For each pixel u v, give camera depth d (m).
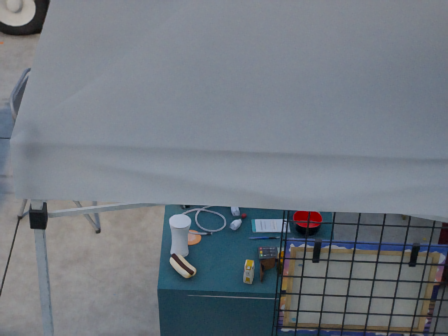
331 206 3.096
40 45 3.367
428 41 3.241
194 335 4.804
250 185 3.059
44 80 3.186
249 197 3.087
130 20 3.331
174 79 3.121
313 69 3.171
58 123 3.019
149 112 3.051
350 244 3.377
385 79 3.171
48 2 7.401
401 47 3.225
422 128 3.067
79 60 3.226
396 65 3.196
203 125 3.036
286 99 3.112
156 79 3.116
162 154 2.996
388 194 3.068
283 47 3.195
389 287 3.513
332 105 3.110
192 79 3.126
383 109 3.110
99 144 2.982
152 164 3.019
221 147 2.989
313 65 3.177
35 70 3.251
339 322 3.620
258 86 3.132
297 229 4.820
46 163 3.023
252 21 3.220
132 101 3.072
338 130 3.047
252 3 3.243
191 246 4.774
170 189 3.075
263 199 3.089
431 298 3.516
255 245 4.795
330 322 3.621
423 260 3.435
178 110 3.063
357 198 3.078
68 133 3.000
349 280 3.451
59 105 3.047
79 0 3.554
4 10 7.427
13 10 7.388
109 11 3.448
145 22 3.259
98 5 3.501
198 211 4.951
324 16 3.252
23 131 2.997
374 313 3.553
